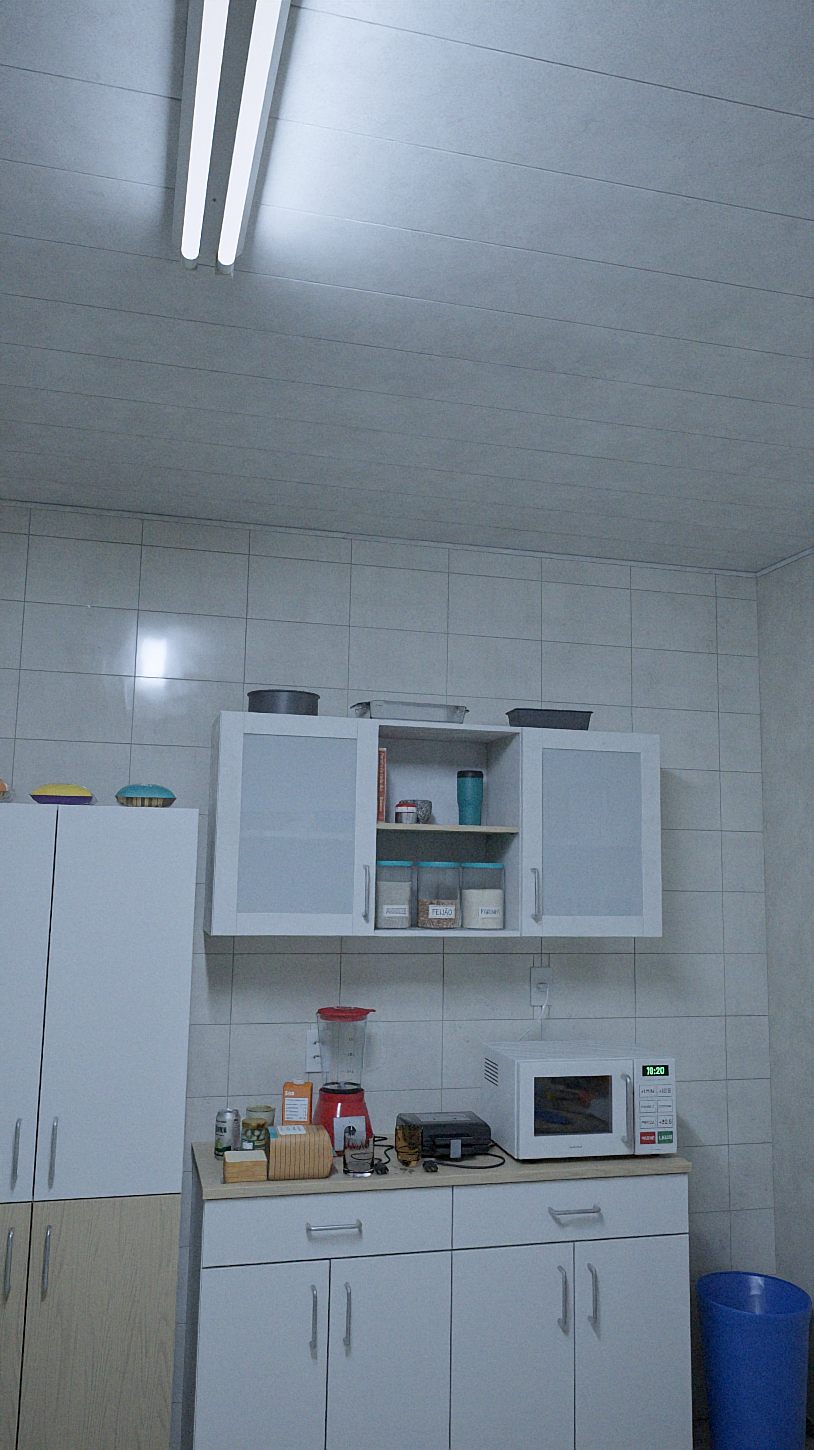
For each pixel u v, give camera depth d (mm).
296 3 1287
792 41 1331
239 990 3072
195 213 1591
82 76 1414
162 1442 2529
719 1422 3021
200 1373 2513
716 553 3459
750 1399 2962
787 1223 3331
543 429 2512
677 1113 3358
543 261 1820
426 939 3228
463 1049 3214
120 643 3113
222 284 1912
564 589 3492
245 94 1352
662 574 3590
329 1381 2583
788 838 3427
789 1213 3324
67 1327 2510
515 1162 2841
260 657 3211
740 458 2665
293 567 3273
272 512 3141
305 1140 2654
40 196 1670
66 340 2129
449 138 1518
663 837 3468
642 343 2095
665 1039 3380
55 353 2184
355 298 1950
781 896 3447
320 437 2584
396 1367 2626
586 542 3369
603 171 1583
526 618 3445
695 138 1509
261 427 2532
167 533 3189
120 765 3069
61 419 2510
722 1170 3372
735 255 1792
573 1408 2721
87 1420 2495
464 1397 2657
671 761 3510
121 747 3076
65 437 2616
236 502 3060
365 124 1493
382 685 3295
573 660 3468
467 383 2282
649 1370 2783
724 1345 3012
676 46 1343
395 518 3173
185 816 2726
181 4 1292
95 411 2461
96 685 3081
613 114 1464
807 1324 3019
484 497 2979
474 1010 3237
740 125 1481
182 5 1294
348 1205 2646
